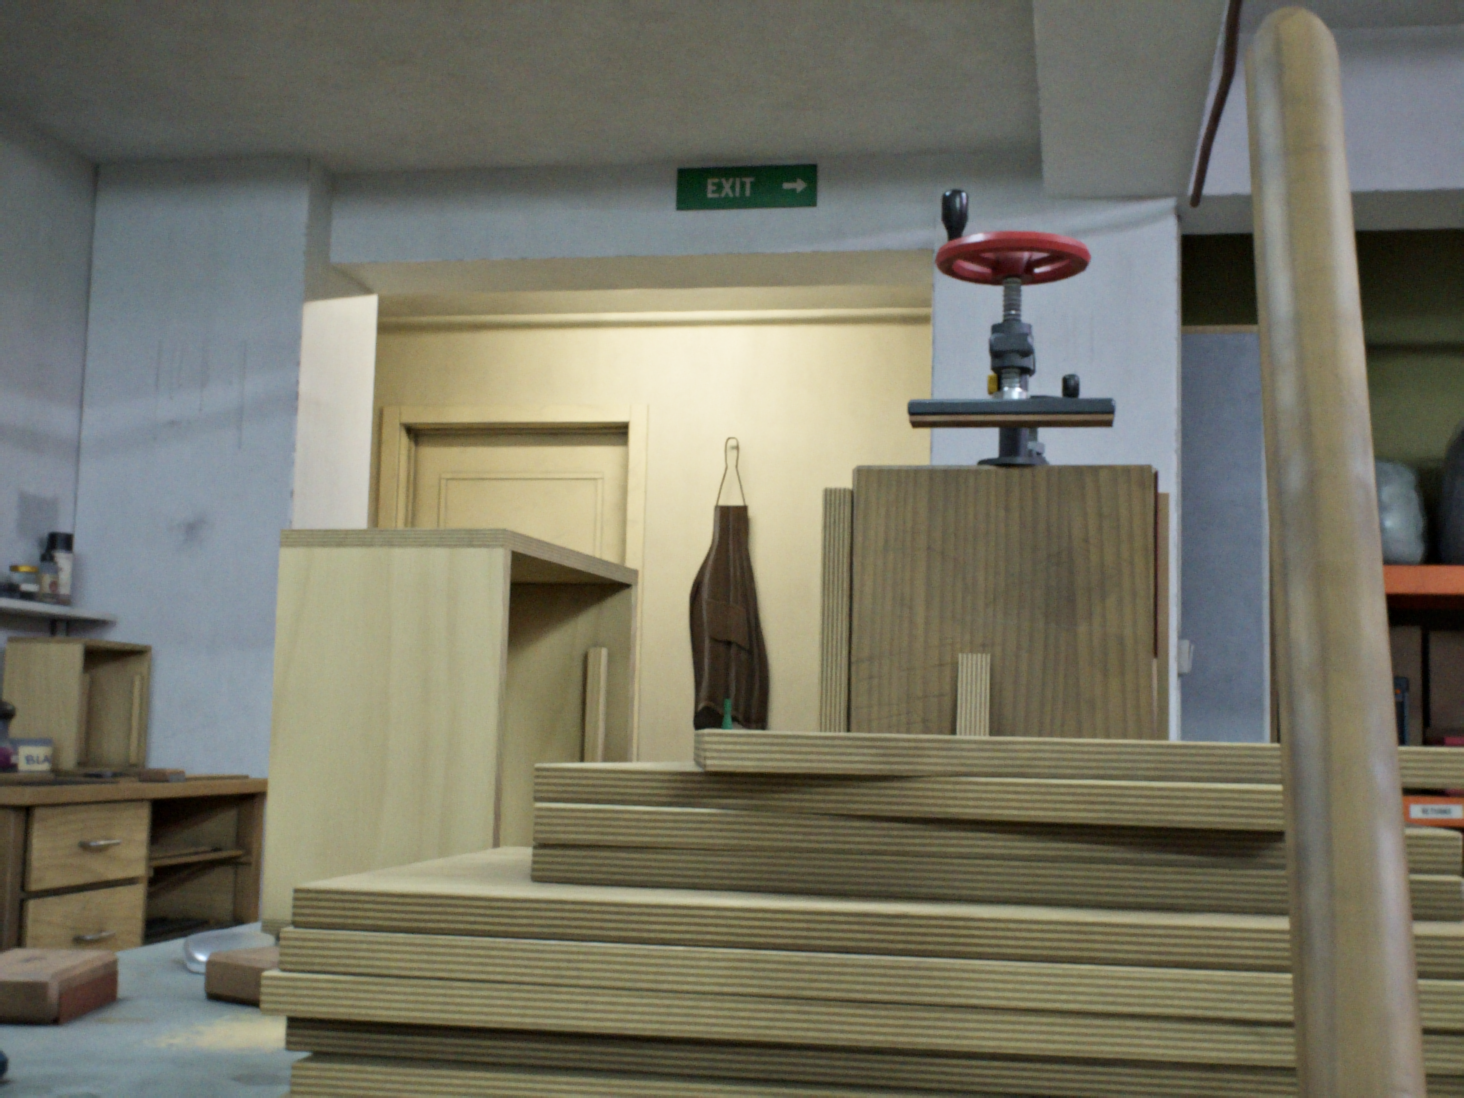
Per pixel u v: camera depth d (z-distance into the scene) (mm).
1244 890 644
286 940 655
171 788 3893
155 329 4676
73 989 1004
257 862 4397
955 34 3740
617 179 4653
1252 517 4680
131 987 1131
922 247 4493
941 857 672
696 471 6184
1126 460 4346
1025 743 669
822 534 1105
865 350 6123
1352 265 435
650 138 4443
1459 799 5052
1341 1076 342
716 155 4560
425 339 6411
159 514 4620
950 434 4428
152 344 4673
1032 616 1077
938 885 668
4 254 4354
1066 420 1051
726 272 4763
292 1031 665
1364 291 5848
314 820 1406
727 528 6095
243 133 4479
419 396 6393
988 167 4481
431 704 1392
